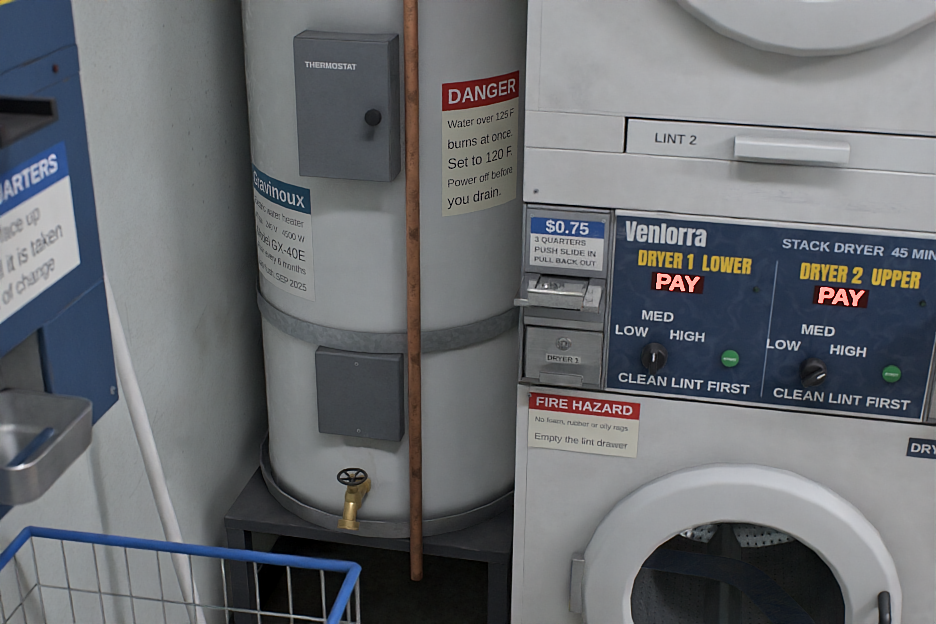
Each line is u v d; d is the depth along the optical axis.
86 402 1.208
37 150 1.150
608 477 1.798
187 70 2.032
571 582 1.860
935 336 1.610
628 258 1.655
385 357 2.061
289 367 2.177
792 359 1.664
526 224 1.667
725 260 1.627
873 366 1.644
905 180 1.537
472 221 2.024
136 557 2.008
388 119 1.851
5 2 1.074
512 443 2.289
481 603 2.671
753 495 1.718
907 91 1.493
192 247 2.119
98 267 1.290
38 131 1.149
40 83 1.145
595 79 1.567
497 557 2.177
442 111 1.922
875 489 1.717
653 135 1.582
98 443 1.841
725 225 1.608
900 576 1.764
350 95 1.847
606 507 1.820
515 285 2.154
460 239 2.024
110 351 1.334
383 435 2.119
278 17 1.909
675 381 1.713
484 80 1.938
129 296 1.899
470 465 2.216
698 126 1.565
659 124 1.575
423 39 1.868
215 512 2.336
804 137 1.543
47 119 1.051
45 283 1.185
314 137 1.887
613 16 1.531
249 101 2.073
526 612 1.928
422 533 2.211
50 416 1.226
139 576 2.025
